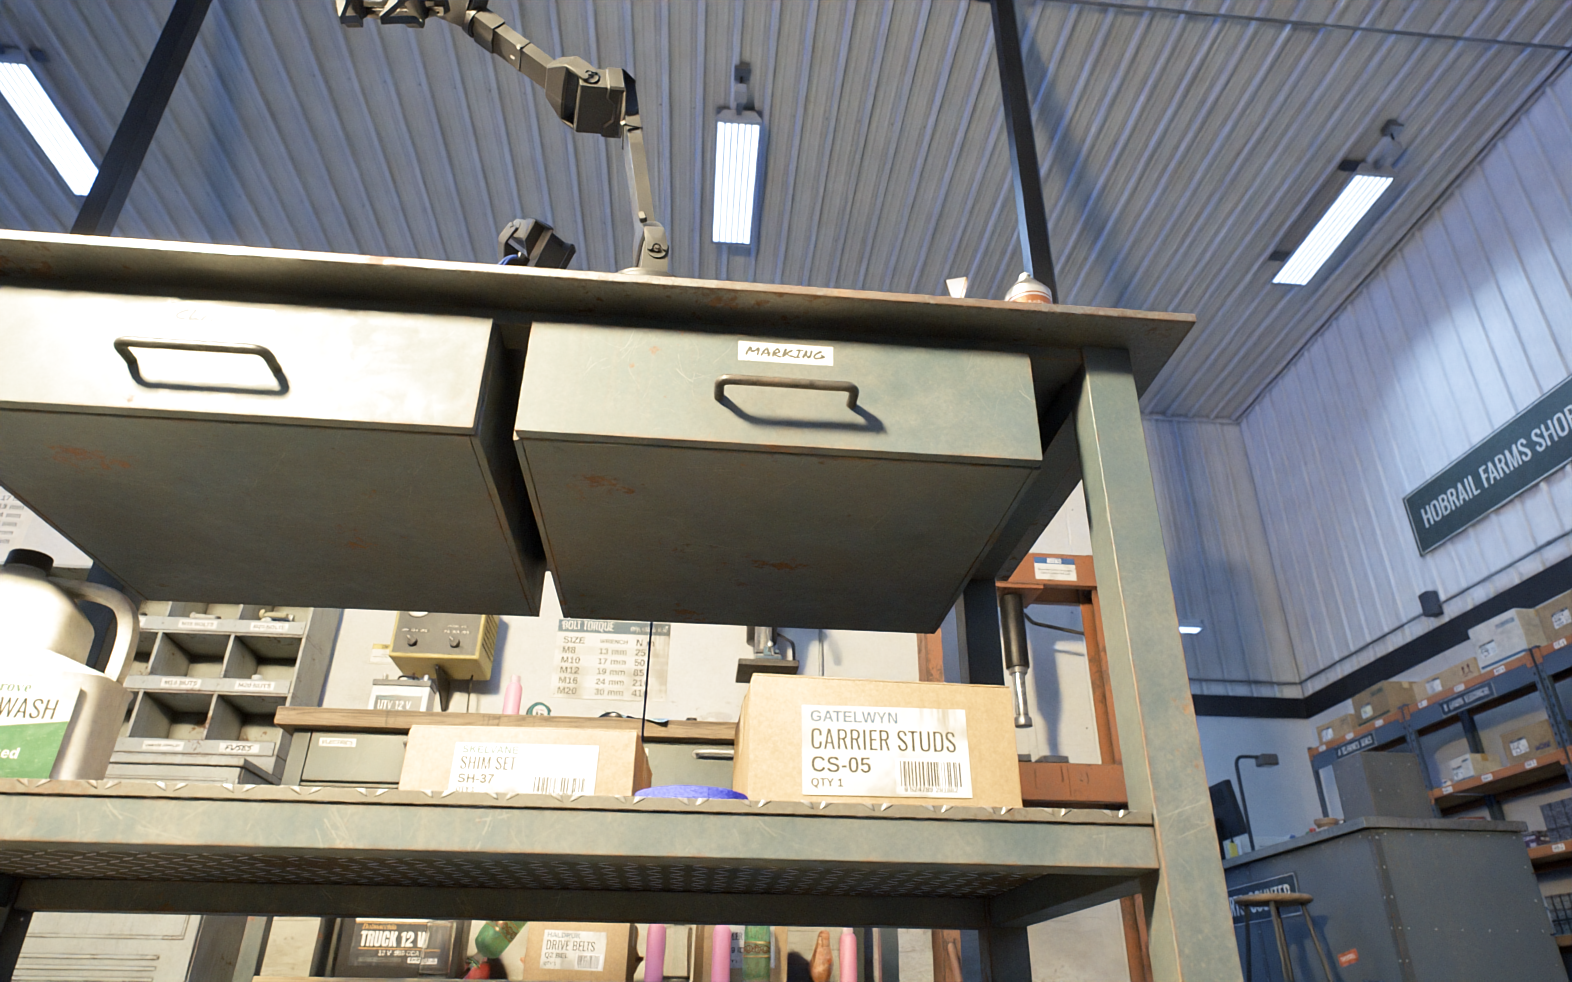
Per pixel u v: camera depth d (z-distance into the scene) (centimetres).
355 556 139.4
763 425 113.1
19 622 110.8
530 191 767.2
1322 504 888.3
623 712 369.2
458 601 153.7
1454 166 733.5
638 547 135.8
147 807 90.2
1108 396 121.0
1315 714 878.1
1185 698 103.7
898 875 131.1
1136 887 107.9
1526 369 669.4
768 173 748.0
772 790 107.8
